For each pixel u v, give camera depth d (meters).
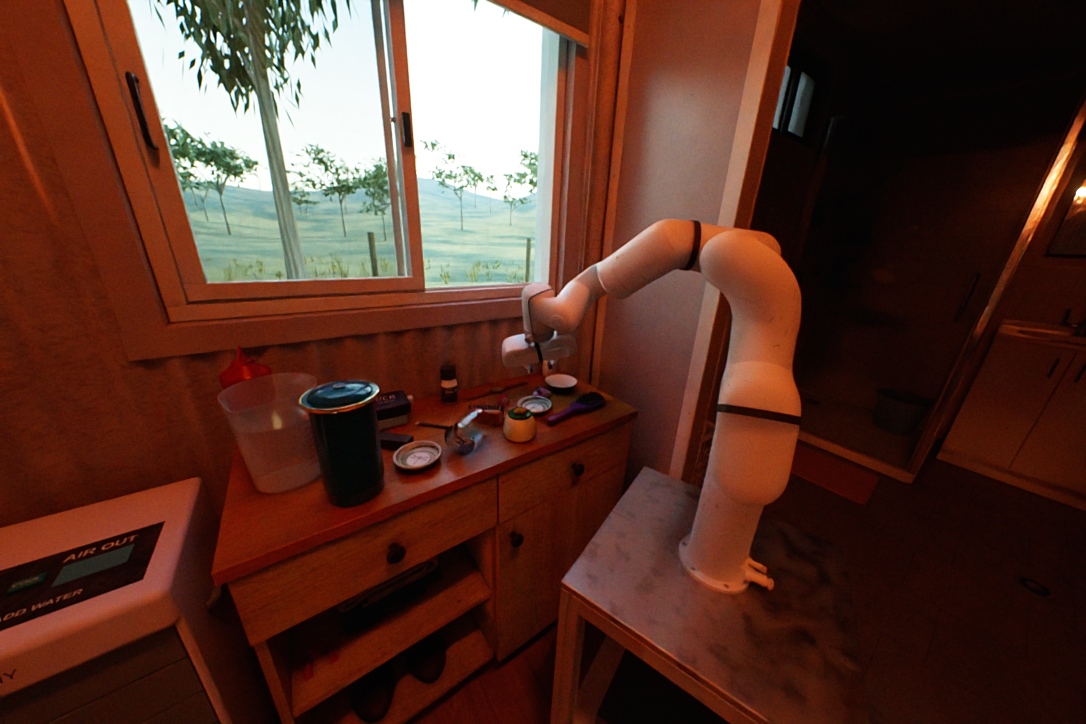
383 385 0.949
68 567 0.502
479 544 0.914
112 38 0.560
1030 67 1.919
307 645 0.765
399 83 0.799
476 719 0.932
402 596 0.854
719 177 0.896
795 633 0.543
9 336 0.572
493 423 0.881
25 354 0.586
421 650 0.944
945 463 2.155
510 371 1.186
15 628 0.426
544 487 0.865
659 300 1.104
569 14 0.923
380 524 0.624
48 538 0.547
